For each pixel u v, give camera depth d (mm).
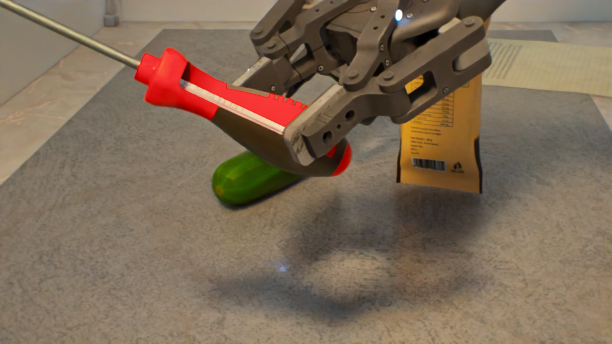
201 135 889
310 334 557
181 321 574
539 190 749
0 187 780
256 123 411
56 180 792
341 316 575
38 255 662
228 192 704
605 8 1277
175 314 582
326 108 405
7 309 593
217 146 860
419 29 426
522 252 649
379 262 640
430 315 574
